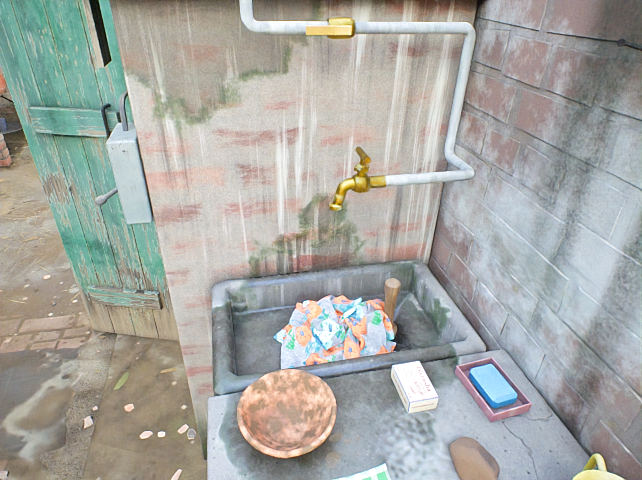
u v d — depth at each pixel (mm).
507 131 873
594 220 684
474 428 772
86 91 1428
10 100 3837
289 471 698
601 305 688
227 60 870
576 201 716
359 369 890
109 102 1438
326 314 1106
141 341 2018
